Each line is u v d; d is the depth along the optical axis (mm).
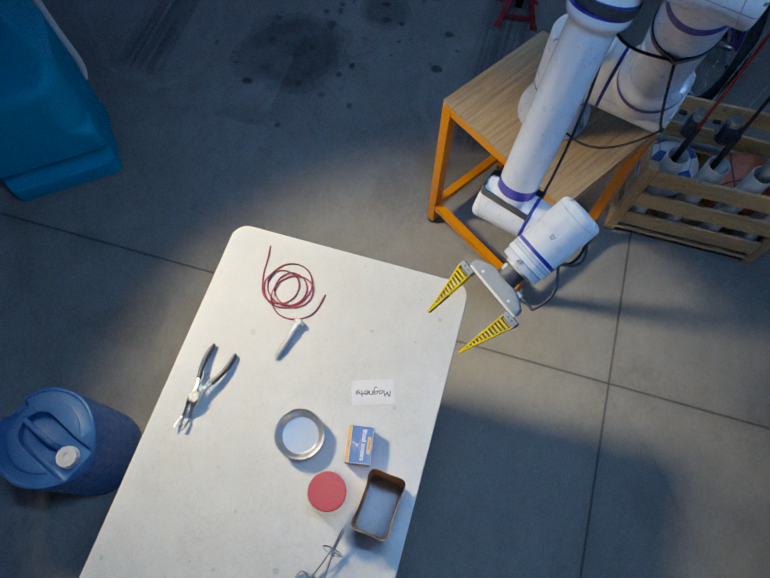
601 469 1940
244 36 2689
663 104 1178
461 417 2009
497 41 2671
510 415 2011
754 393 2037
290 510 1204
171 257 2251
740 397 2032
